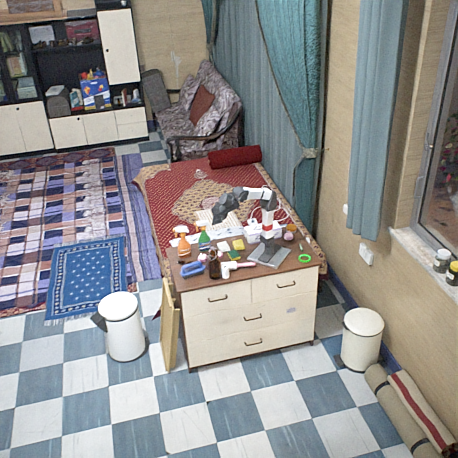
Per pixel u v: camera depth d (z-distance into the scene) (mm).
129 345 3492
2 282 4380
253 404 3230
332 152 3751
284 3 3519
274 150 4837
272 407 3204
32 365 3589
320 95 3601
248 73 5252
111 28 5886
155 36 6505
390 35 2437
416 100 2624
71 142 6478
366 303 3627
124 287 4241
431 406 2996
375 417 3109
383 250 3242
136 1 6237
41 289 4276
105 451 3006
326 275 3893
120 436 3085
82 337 3793
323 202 4091
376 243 3319
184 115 6423
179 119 6317
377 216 2952
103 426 3148
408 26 2573
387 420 3088
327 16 3446
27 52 5843
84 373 3506
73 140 6470
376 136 2720
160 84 6441
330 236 4070
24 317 4006
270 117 4759
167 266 3782
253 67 5007
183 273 3102
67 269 4483
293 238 3420
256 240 3383
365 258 3448
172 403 3265
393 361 3346
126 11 5829
